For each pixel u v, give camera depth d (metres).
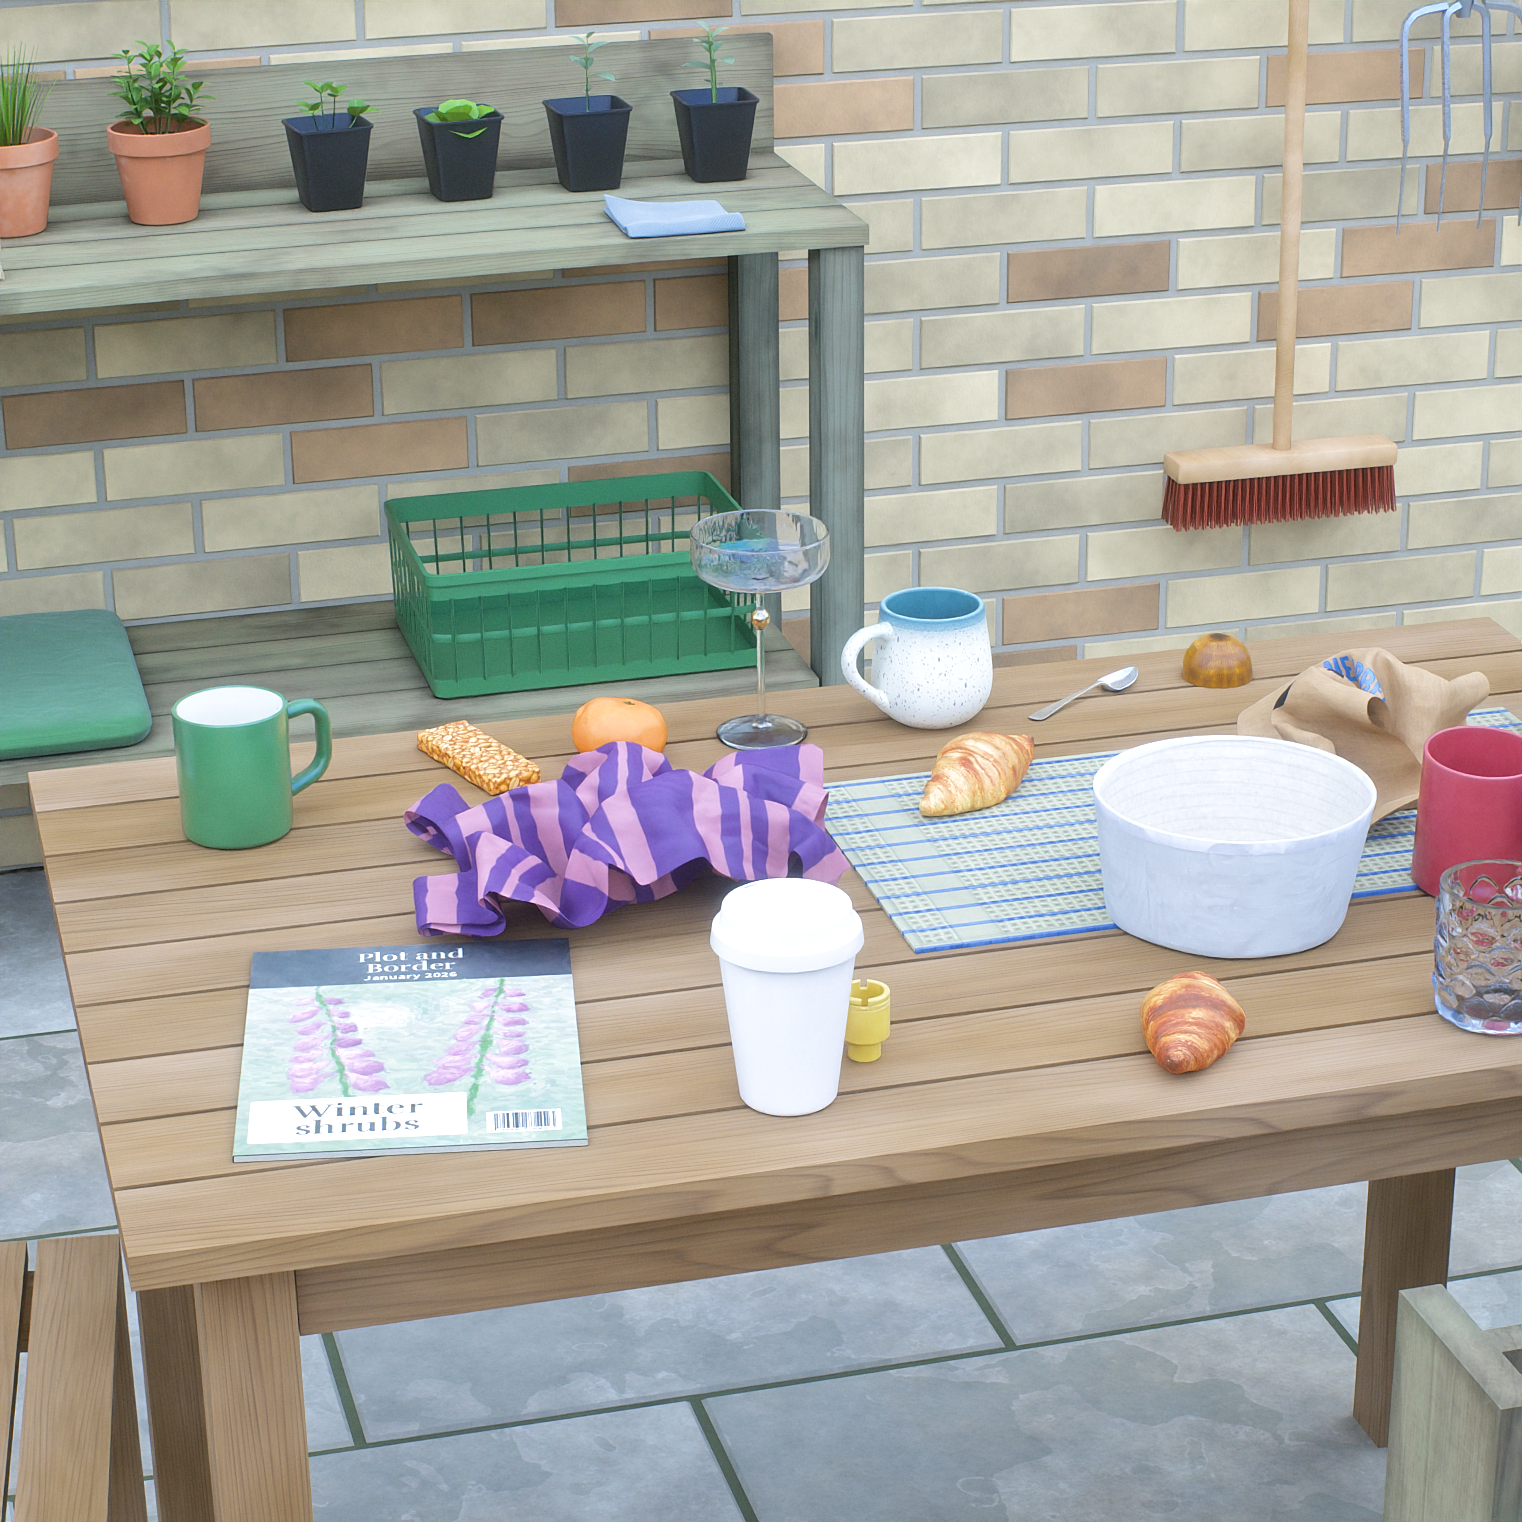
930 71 4.264
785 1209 2.146
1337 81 4.404
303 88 4.045
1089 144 4.347
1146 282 4.434
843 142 4.267
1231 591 4.623
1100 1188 2.201
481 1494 3.055
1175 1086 2.160
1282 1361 3.243
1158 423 4.508
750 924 2.080
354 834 2.538
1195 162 4.392
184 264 3.746
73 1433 2.326
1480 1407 1.600
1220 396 4.517
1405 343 4.560
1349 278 4.509
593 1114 2.135
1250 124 4.393
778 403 4.302
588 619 4.230
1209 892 2.302
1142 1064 2.188
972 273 4.368
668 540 4.390
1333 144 4.432
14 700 3.911
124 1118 2.134
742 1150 2.090
